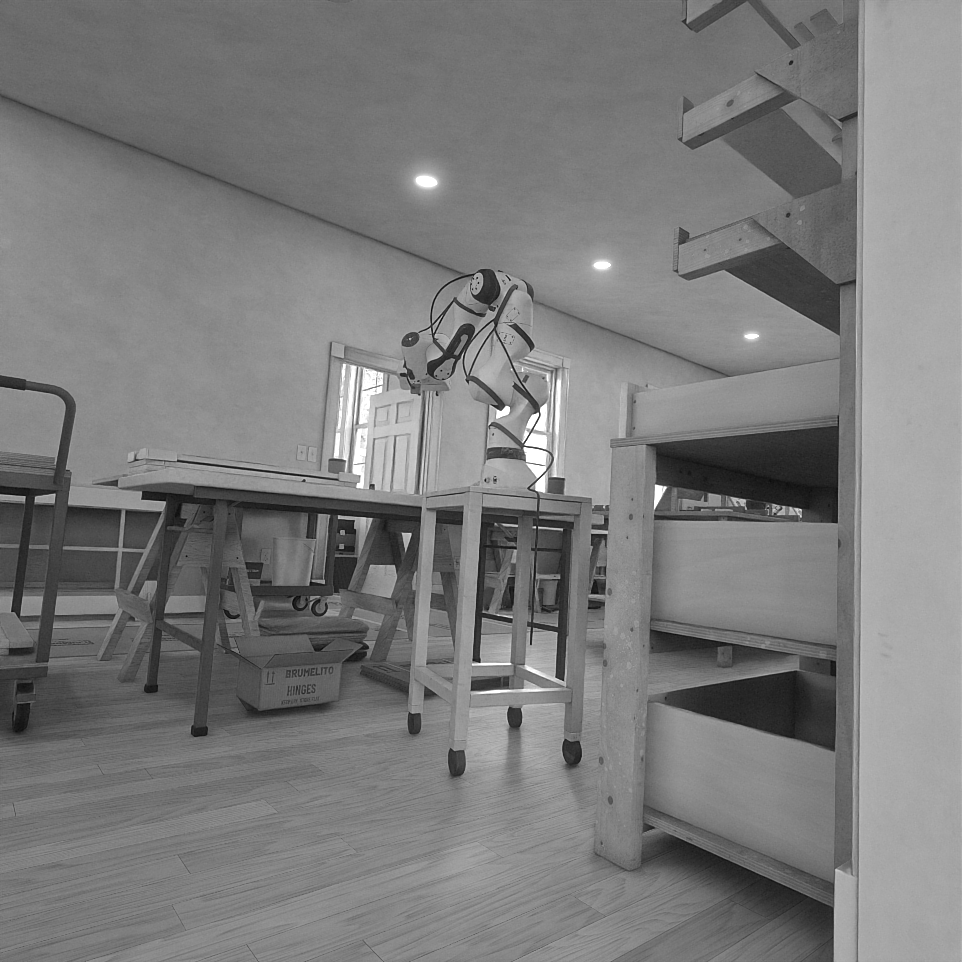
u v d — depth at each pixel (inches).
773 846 43.92
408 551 132.40
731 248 47.94
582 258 226.98
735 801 46.23
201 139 170.52
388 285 225.15
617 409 300.98
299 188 191.95
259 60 140.50
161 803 56.06
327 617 132.06
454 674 68.16
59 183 164.75
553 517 107.91
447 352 89.34
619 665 51.69
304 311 205.28
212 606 75.89
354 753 71.86
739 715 64.43
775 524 46.16
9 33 137.01
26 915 39.24
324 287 209.90
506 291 79.84
